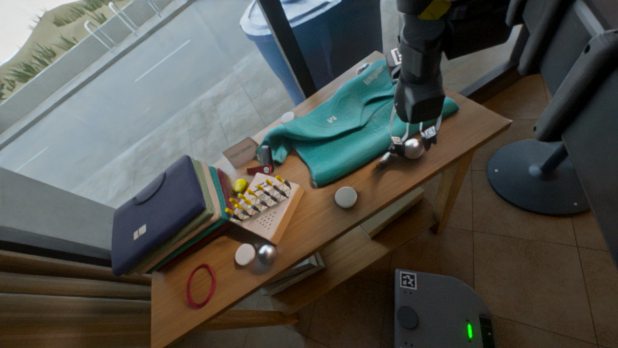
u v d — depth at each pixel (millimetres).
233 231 597
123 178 2606
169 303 564
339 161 533
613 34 84
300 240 508
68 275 917
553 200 945
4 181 829
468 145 464
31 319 733
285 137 675
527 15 155
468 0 213
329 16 824
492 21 211
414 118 315
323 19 828
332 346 1018
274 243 514
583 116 103
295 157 641
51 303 767
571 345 757
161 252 538
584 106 102
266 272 502
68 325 851
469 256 983
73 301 818
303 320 1118
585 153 102
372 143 520
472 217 1051
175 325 527
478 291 915
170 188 573
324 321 1080
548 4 118
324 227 501
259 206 557
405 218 998
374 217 954
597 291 792
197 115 2653
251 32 982
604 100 92
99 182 2805
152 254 530
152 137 2841
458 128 491
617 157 86
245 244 546
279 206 533
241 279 518
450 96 539
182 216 504
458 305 798
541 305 828
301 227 523
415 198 937
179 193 548
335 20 855
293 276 967
